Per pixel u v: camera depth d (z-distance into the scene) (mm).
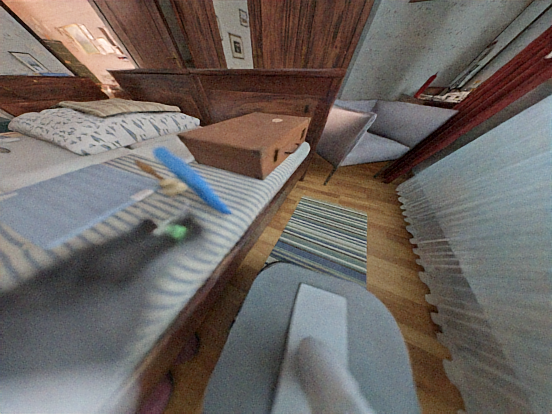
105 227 332
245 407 250
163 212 372
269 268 433
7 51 1120
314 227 856
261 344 309
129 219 353
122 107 685
